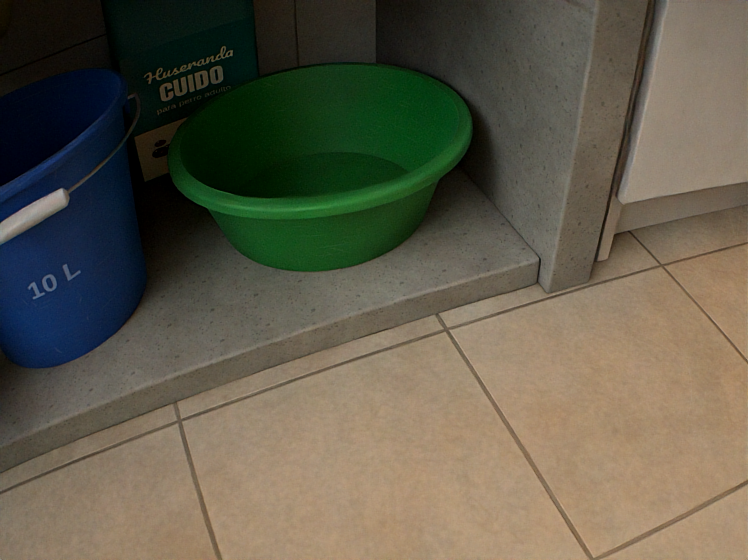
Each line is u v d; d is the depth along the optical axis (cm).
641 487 64.3
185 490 61.8
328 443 65.6
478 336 74.4
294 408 67.8
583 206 69.5
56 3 66.4
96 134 49.2
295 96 81.3
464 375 71.2
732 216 91.4
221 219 68.4
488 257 76.1
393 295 71.9
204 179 73.9
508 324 75.7
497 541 60.5
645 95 62.1
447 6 72.7
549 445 66.6
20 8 64.4
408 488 63.2
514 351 73.4
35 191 47.0
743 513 63.1
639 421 68.8
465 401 69.3
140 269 68.8
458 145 67.8
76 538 57.9
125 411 64.8
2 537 57.0
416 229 78.5
